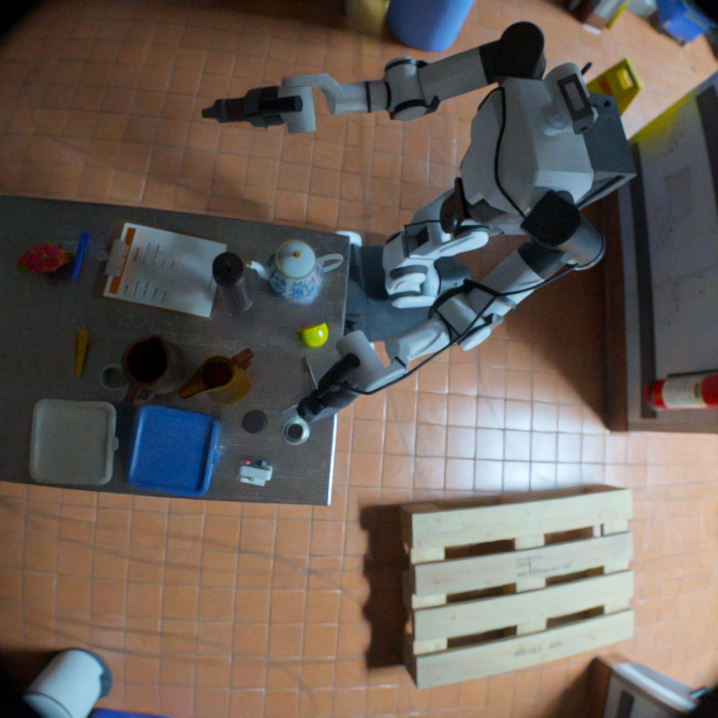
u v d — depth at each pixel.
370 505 2.003
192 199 2.023
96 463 0.911
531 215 0.819
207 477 0.949
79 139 1.947
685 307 1.896
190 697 1.723
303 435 1.062
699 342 1.805
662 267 2.050
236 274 0.859
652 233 2.126
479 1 2.571
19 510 1.688
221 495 1.045
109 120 1.989
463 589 1.824
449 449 2.116
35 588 1.655
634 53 2.818
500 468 2.156
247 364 0.976
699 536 2.367
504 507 1.912
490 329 0.915
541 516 1.942
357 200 2.194
